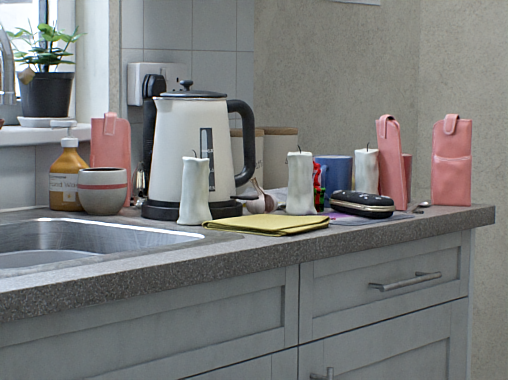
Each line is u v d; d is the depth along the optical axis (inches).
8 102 72.87
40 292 58.60
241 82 108.01
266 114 111.68
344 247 79.11
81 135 91.97
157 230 78.48
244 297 74.28
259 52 110.19
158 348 68.44
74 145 88.13
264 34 110.57
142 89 95.92
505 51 125.97
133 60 97.05
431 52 131.33
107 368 65.32
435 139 94.66
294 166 86.20
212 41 104.49
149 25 98.19
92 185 85.22
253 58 109.10
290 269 77.28
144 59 98.03
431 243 91.21
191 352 70.25
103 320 64.38
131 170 97.81
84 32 96.65
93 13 95.88
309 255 76.07
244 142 88.64
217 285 71.66
